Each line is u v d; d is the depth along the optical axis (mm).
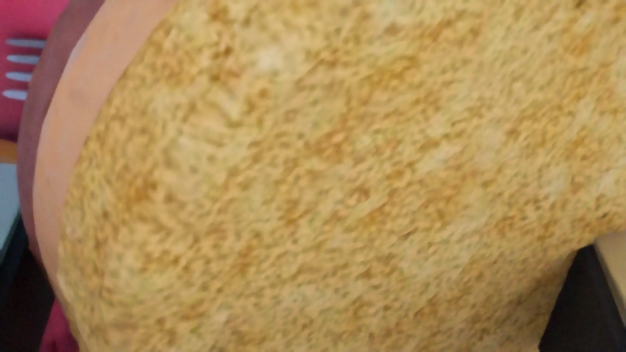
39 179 91
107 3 85
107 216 81
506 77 89
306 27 74
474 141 92
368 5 75
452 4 79
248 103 75
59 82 88
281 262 89
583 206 111
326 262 92
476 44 84
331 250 92
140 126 79
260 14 75
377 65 79
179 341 88
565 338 117
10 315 98
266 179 81
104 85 83
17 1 393
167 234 79
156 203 78
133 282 81
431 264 102
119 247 80
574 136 100
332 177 85
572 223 112
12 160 407
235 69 74
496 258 108
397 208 93
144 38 81
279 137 79
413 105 84
